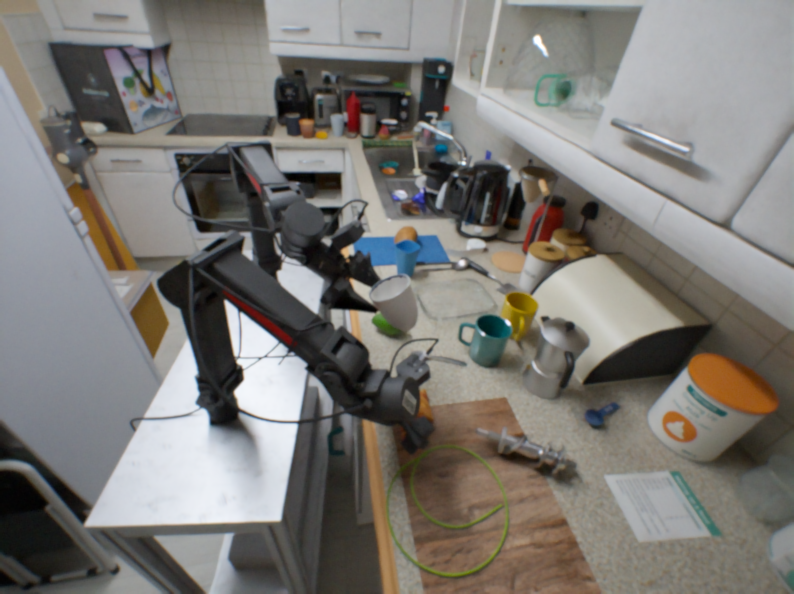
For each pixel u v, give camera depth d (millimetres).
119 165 2043
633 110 577
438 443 686
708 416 633
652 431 734
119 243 2244
